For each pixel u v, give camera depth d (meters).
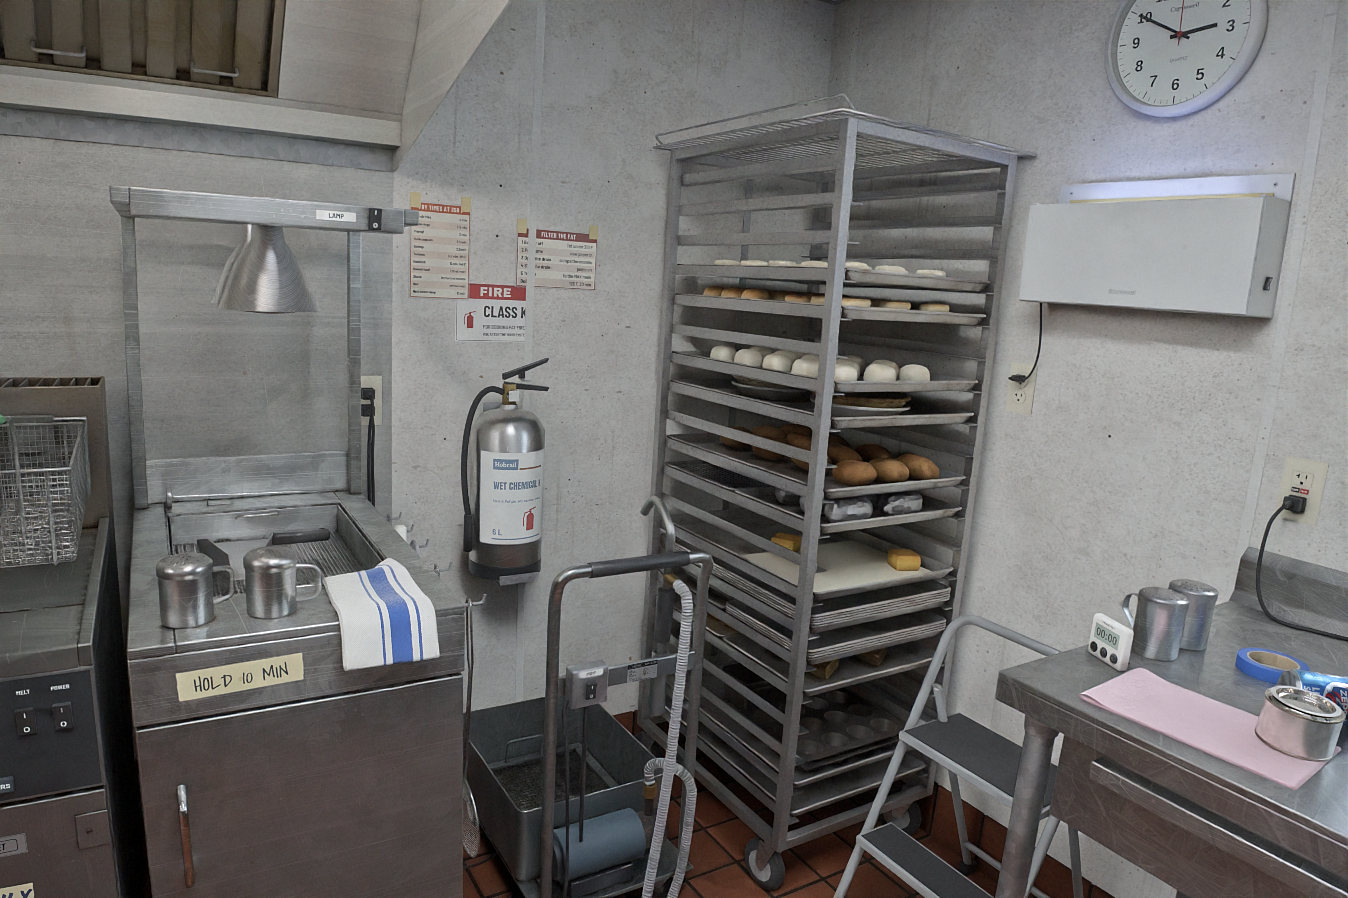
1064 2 1.824
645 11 2.141
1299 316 1.472
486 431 1.978
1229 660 1.264
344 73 1.702
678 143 2.076
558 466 2.268
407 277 1.970
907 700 2.229
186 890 1.151
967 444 2.031
